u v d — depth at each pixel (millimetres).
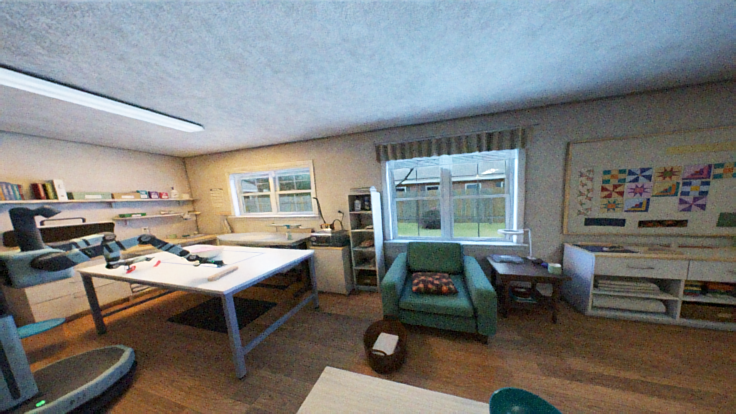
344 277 2153
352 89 1427
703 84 1540
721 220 1600
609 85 1515
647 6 863
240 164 2949
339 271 2157
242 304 2106
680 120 1604
